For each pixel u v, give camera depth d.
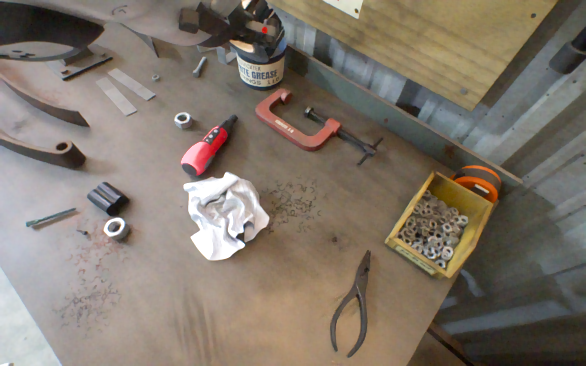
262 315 0.430
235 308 0.433
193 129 0.615
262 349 0.406
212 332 0.414
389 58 0.527
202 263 0.465
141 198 0.521
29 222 0.474
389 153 0.611
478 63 0.434
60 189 0.521
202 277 0.454
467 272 0.848
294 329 0.422
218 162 0.573
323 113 0.663
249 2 0.395
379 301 0.450
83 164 0.552
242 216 0.495
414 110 0.631
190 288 0.444
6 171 0.534
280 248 0.486
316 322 0.429
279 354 0.404
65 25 0.174
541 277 0.644
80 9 0.162
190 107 0.649
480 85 0.451
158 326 0.414
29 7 0.155
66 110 0.569
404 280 0.470
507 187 0.537
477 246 0.755
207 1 0.220
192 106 0.651
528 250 0.653
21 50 0.187
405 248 0.463
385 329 0.429
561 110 0.428
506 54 0.404
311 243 0.494
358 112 0.672
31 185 0.522
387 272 0.475
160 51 0.749
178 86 0.683
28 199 0.507
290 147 0.604
